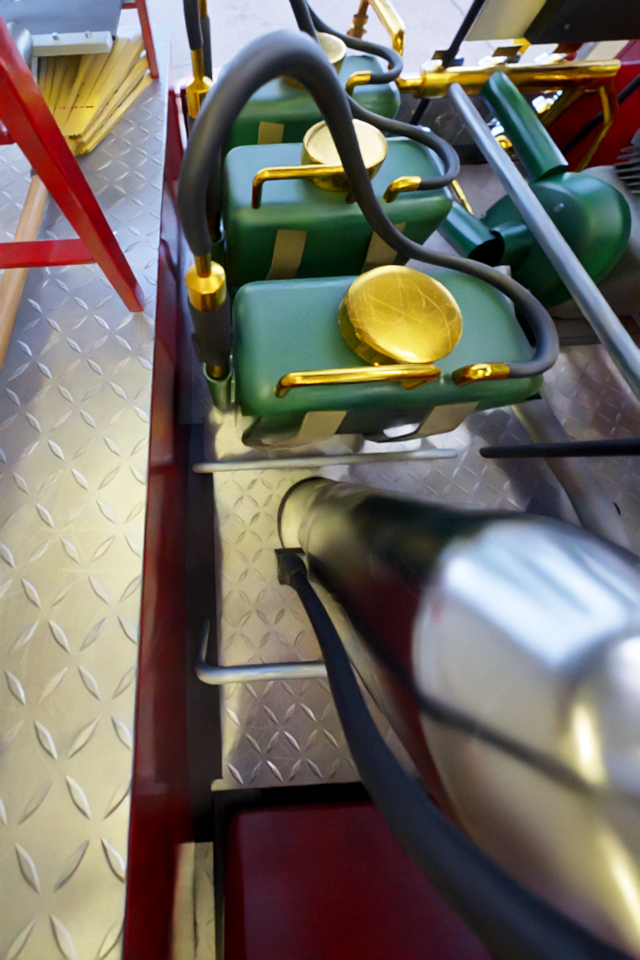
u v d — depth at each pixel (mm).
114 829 199
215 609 477
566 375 658
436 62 648
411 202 368
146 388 323
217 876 398
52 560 261
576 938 71
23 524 273
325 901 318
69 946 181
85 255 268
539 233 478
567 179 510
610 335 399
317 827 382
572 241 493
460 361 277
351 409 286
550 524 160
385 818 105
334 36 491
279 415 291
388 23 622
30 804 204
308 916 308
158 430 363
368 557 214
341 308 277
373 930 297
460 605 142
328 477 584
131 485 284
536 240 537
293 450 606
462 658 131
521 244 549
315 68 132
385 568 191
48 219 430
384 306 265
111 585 253
